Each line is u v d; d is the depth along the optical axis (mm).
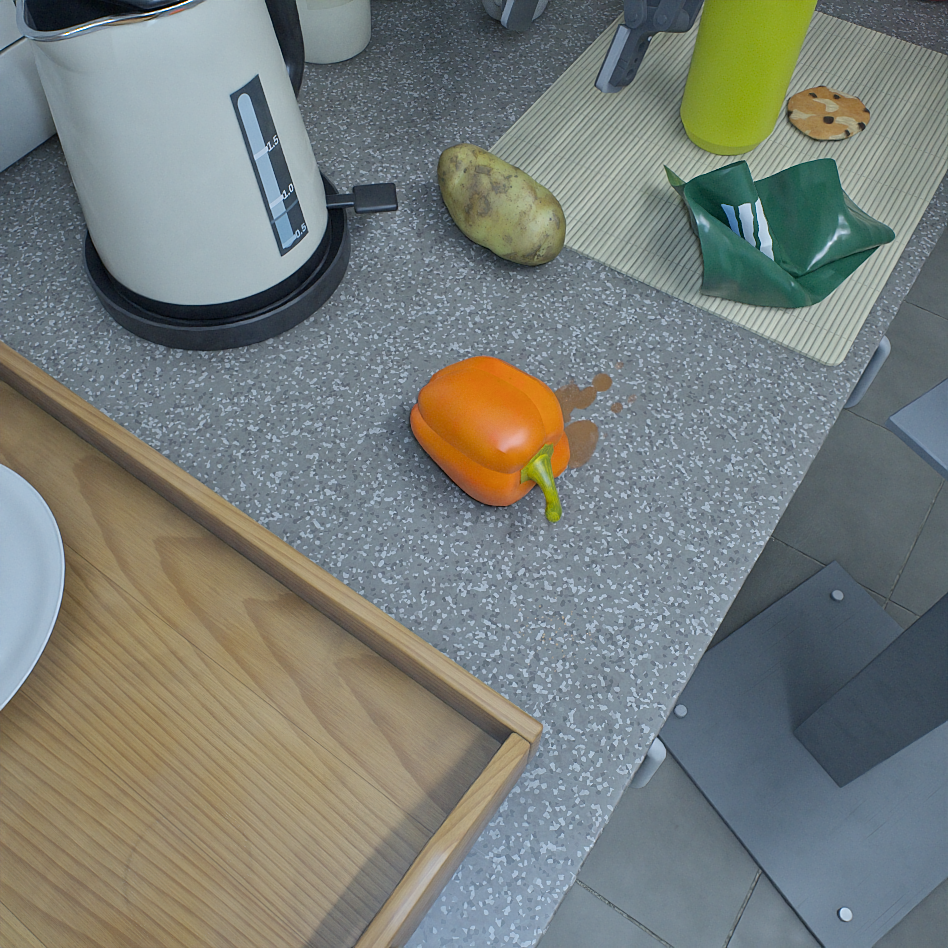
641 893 1253
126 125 470
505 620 494
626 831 1296
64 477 530
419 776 441
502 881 425
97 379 579
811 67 754
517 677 477
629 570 511
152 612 485
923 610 1481
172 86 459
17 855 421
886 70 753
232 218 528
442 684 438
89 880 416
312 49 742
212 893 413
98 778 440
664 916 1238
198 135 483
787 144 702
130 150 482
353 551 516
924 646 992
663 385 580
